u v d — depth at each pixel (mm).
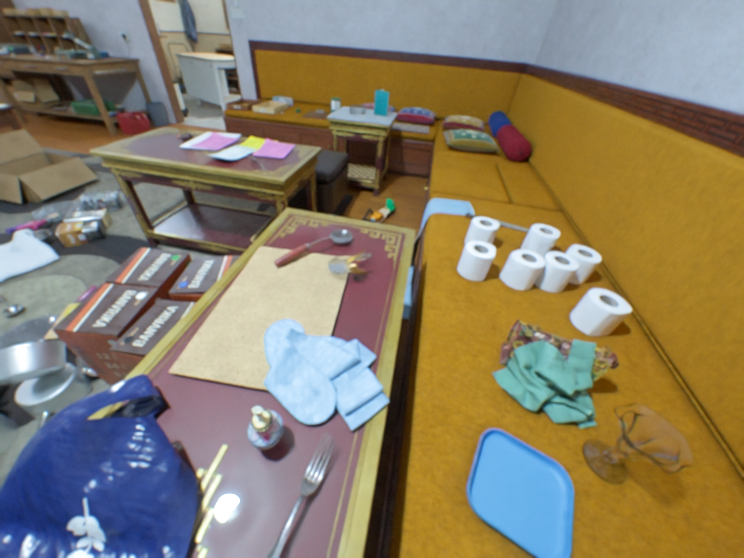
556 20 2368
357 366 546
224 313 629
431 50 2860
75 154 2883
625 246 1014
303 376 520
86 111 3448
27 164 2247
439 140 2464
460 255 1137
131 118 3403
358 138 2255
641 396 706
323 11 2861
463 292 969
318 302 672
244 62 3322
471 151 2219
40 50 3511
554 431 630
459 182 1732
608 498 537
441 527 494
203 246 1658
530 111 2275
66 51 2968
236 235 1725
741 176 679
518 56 2732
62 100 4169
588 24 1807
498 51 2744
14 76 3623
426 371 731
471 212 1430
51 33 3388
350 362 537
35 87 3685
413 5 2678
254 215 1922
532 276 951
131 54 3554
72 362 1142
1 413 975
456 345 797
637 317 909
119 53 3579
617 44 1461
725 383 631
